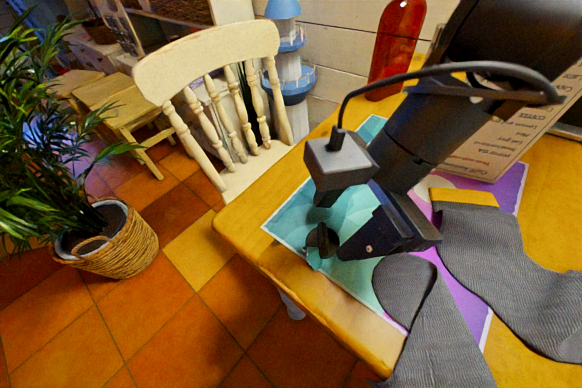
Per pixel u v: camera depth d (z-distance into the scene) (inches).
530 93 4.84
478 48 5.46
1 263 46.66
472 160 12.70
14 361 35.21
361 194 13.52
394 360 8.48
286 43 32.10
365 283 10.28
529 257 10.33
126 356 34.40
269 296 38.19
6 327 38.54
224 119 28.75
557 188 12.68
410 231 6.97
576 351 8.11
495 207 12.05
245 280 40.23
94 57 73.40
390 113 18.59
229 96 45.28
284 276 10.82
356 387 30.00
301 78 34.02
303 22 36.23
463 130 6.12
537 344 8.18
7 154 21.87
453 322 8.57
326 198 11.11
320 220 12.60
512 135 10.95
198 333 35.56
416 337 8.54
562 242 10.75
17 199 21.06
